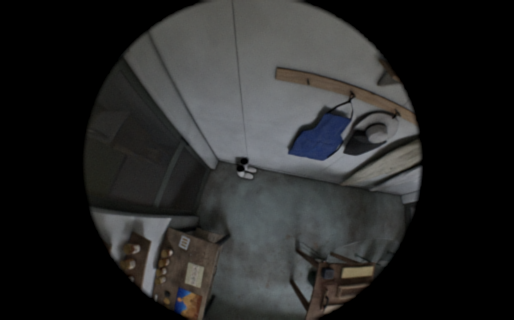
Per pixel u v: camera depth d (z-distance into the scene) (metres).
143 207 0.940
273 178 2.256
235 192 2.162
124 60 0.508
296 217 1.981
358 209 1.981
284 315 1.332
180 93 1.018
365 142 0.902
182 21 0.475
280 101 0.918
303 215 1.990
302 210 2.023
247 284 1.573
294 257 1.729
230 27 0.508
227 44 0.600
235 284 1.572
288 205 2.063
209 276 0.996
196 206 2.009
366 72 0.532
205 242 1.130
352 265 0.969
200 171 1.979
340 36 0.426
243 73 0.766
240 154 1.959
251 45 0.589
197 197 1.999
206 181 2.243
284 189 2.173
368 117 0.768
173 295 0.884
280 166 2.051
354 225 1.873
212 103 1.080
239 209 2.047
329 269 0.937
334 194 2.114
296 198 2.107
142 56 0.560
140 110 0.774
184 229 1.424
